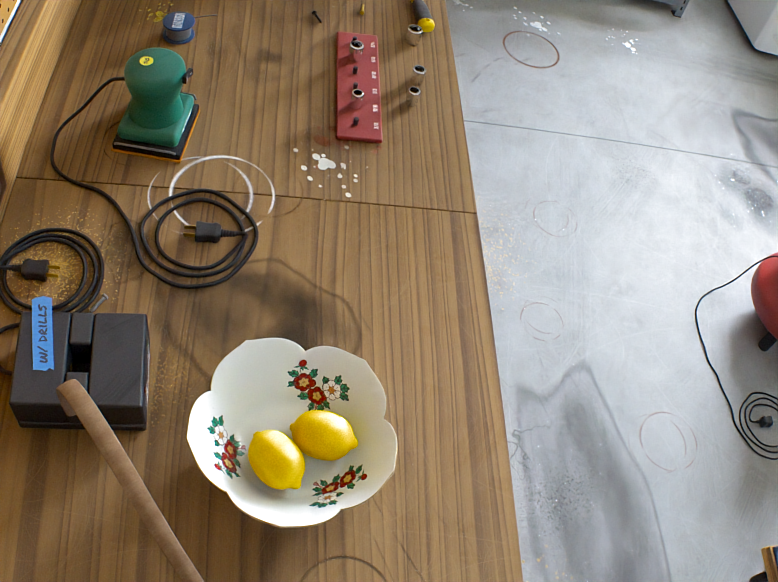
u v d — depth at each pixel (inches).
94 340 33.79
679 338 89.40
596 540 73.07
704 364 87.89
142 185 42.42
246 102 47.52
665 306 91.80
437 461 36.33
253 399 35.39
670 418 82.76
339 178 45.27
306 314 39.54
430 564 33.37
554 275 91.23
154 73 40.50
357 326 39.78
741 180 108.61
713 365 88.06
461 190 46.51
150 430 34.47
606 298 90.74
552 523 73.39
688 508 76.72
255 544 32.45
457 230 44.66
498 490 36.01
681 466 79.50
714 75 123.29
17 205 40.01
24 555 29.90
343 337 39.26
